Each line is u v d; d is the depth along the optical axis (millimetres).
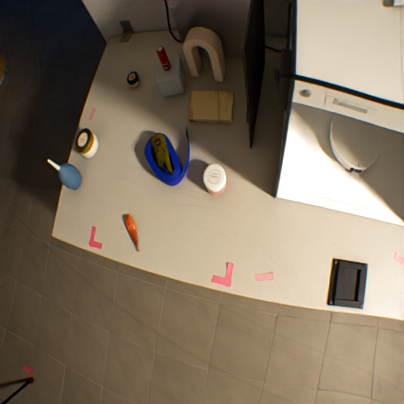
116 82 841
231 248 658
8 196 1819
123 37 887
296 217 644
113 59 872
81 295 1512
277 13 703
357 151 605
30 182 1791
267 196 669
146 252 694
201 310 1374
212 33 643
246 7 596
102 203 750
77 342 1450
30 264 1635
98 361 1402
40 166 1801
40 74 2060
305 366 1206
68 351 1447
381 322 1167
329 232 620
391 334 1142
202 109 732
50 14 2262
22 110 2005
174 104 776
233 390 1247
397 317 535
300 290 605
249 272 637
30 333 1521
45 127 1880
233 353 1294
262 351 1270
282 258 630
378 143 597
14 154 1905
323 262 608
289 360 1231
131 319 1427
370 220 602
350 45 283
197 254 670
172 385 1306
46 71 2048
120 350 1397
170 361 1339
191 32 649
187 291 1409
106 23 869
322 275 601
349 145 612
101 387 1362
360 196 618
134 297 1452
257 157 695
